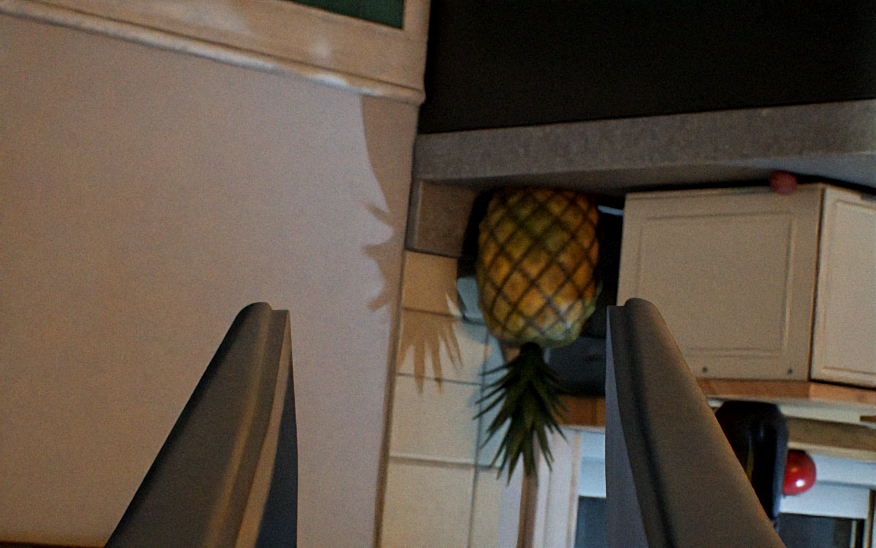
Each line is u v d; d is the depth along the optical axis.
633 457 0.125
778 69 2.001
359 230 2.304
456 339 2.379
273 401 0.132
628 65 2.138
